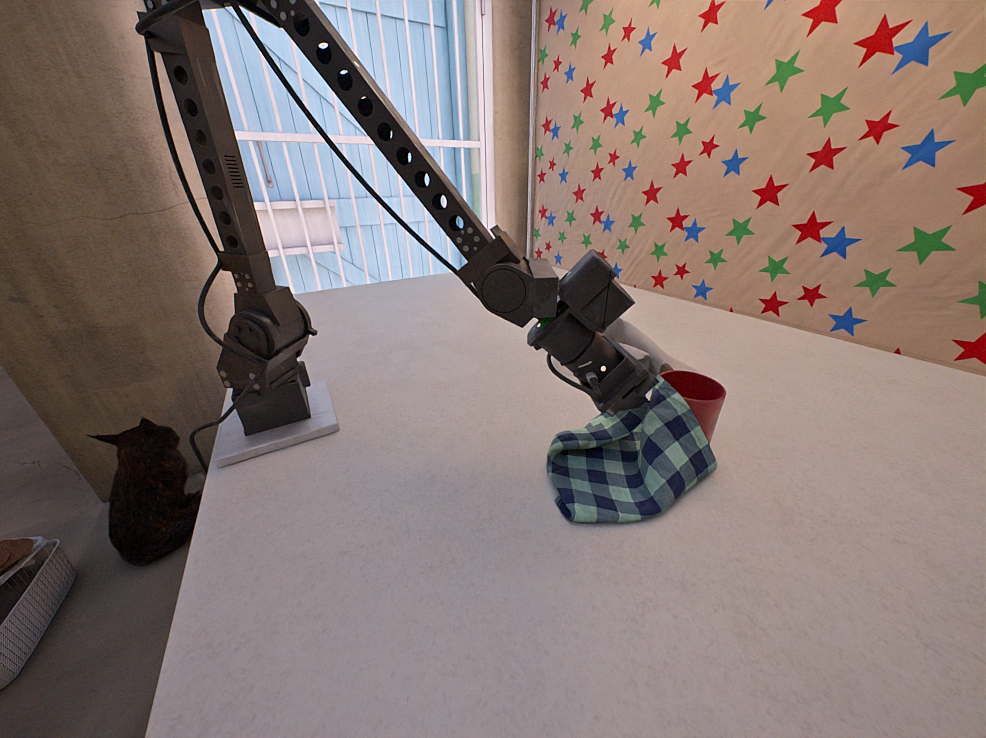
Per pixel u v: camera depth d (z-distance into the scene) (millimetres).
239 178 406
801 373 666
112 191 1115
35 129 996
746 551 348
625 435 466
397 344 844
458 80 1475
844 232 755
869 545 350
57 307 1149
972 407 555
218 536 379
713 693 252
